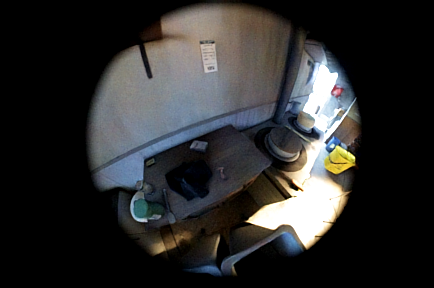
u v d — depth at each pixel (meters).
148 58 0.210
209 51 0.312
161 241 0.486
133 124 0.326
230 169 0.441
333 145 1.193
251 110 0.753
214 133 0.641
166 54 0.238
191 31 0.216
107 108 0.206
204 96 0.464
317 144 0.706
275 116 0.937
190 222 0.749
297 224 0.621
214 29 0.244
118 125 0.275
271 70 0.562
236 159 0.483
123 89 0.218
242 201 0.939
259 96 0.691
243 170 0.434
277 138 0.659
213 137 0.611
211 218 0.799
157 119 0.394
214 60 0.353
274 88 0.722
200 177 0.397
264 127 0.911
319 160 1.227
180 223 0.726
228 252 0.387
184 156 0.499
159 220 0.245
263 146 0.722
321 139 0.758
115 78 0.173
